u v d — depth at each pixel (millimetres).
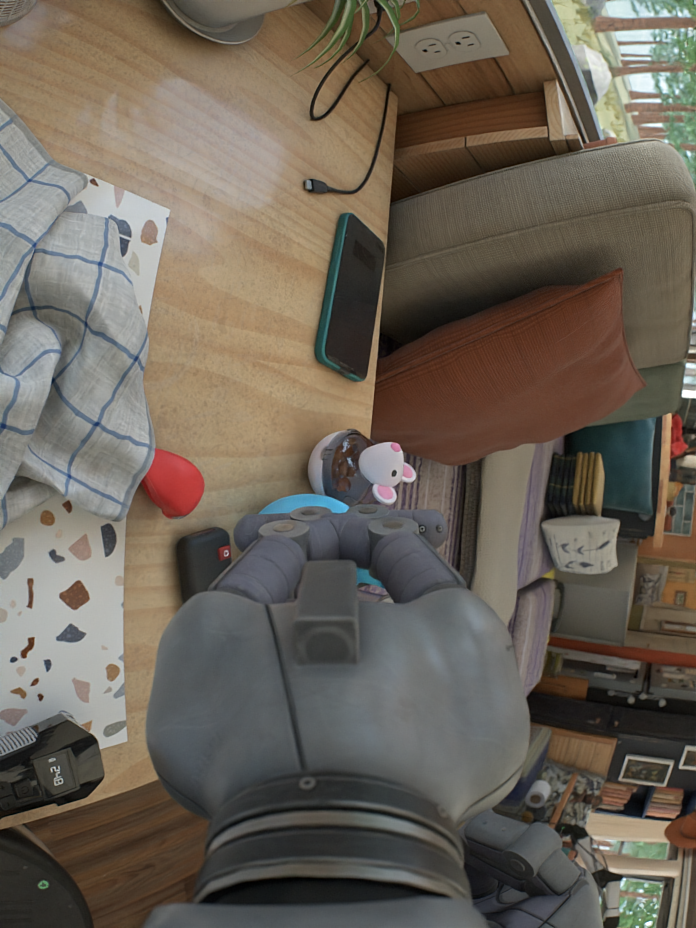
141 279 302
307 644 119
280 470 433
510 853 177
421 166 571
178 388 339
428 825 93
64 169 231
